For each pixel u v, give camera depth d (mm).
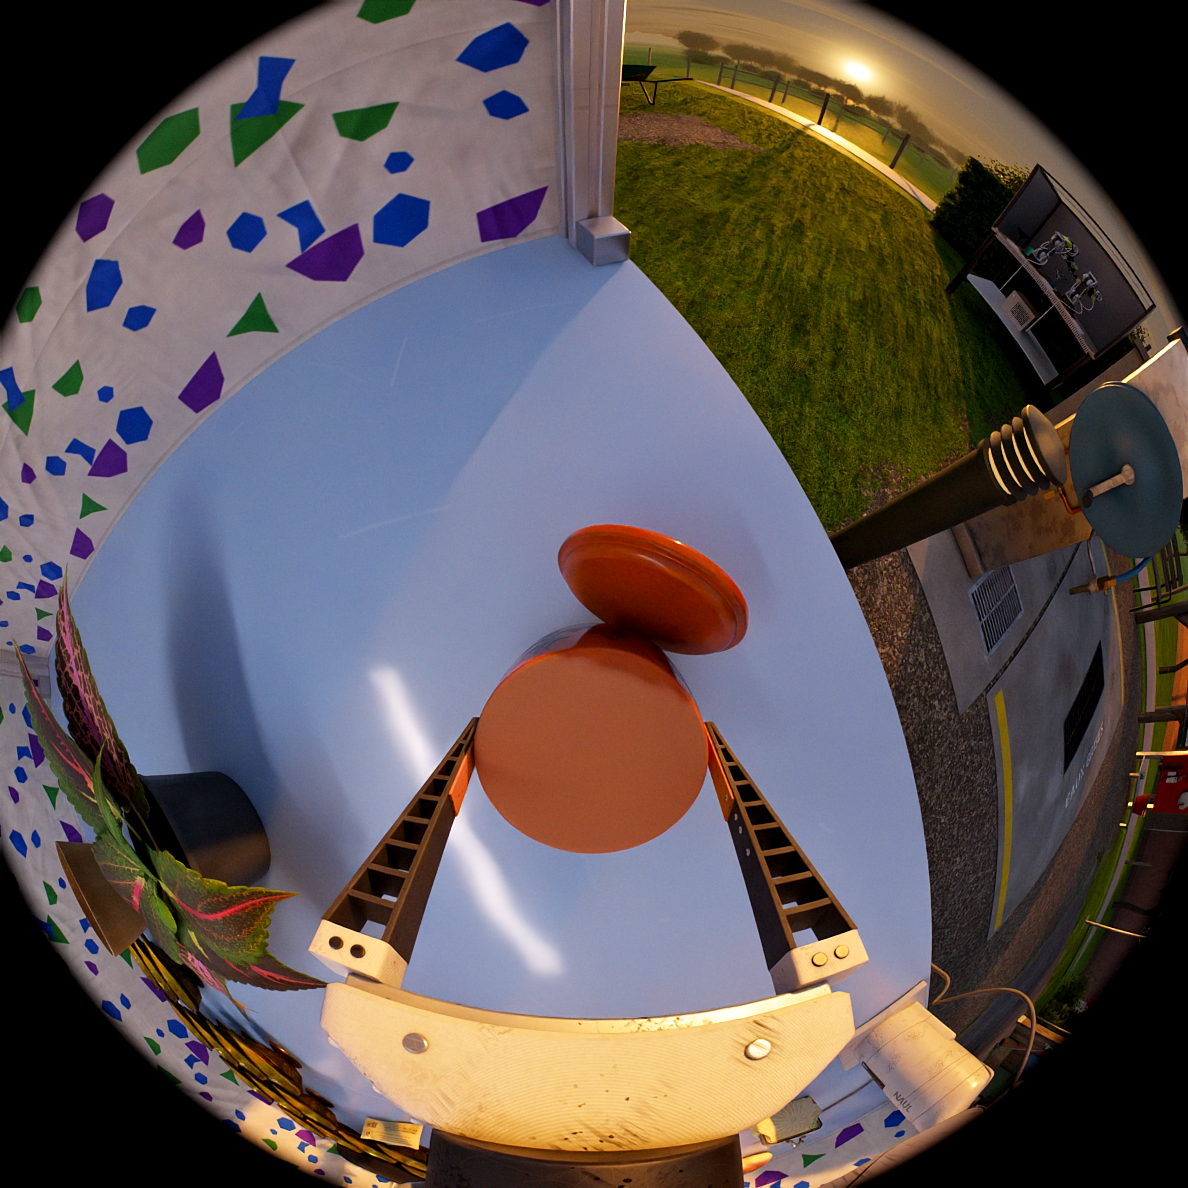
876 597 1075
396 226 216
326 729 222
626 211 1371
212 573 237
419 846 102
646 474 254
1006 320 1176
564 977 195
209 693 221
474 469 252
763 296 1276
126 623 225
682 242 1329
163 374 175
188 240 88
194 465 255
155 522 244
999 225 657
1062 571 1122
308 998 167
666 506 250
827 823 217
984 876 872
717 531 248
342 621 234
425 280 287
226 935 91
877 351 1258
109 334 83
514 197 238
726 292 1269
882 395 1212
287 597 236
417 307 280
